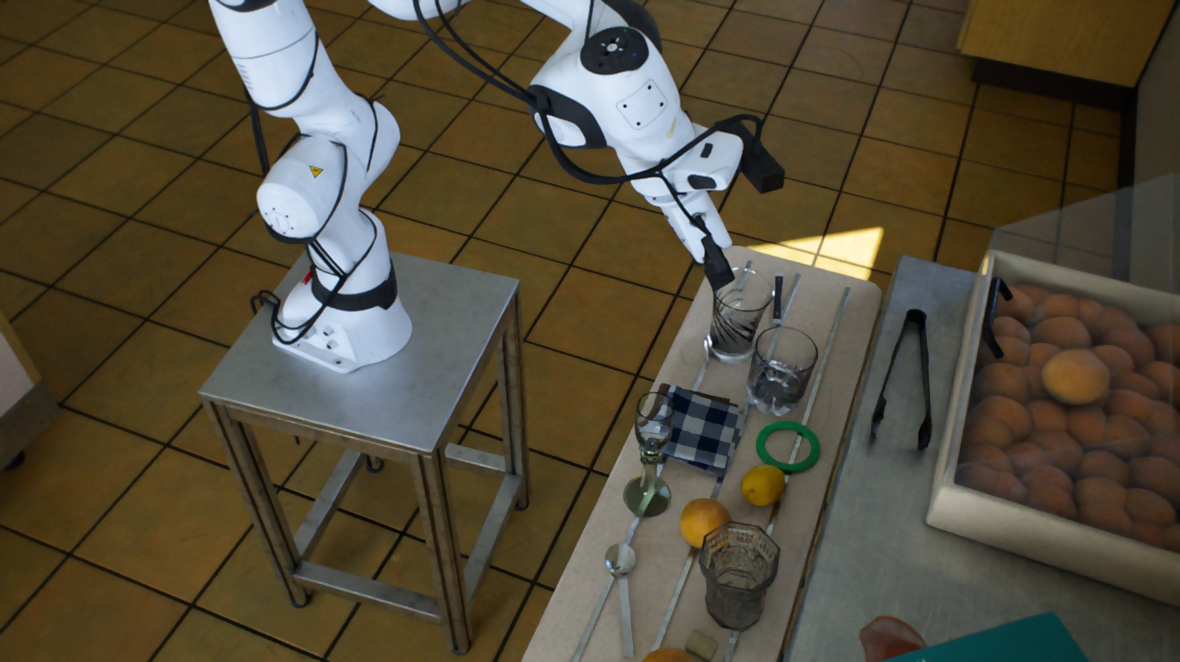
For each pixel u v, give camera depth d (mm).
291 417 1498
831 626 1025
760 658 1065
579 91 1029
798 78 3402
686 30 3614
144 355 2476
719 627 1089
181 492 2197
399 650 1949
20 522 2139
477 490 2211
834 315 1426
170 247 2756
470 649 1952
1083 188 2999
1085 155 3115
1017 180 3023
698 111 3256
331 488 2044
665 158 1058
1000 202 2948
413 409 1507
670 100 1023
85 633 1966
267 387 1533
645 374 2457
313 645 1954
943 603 1045
